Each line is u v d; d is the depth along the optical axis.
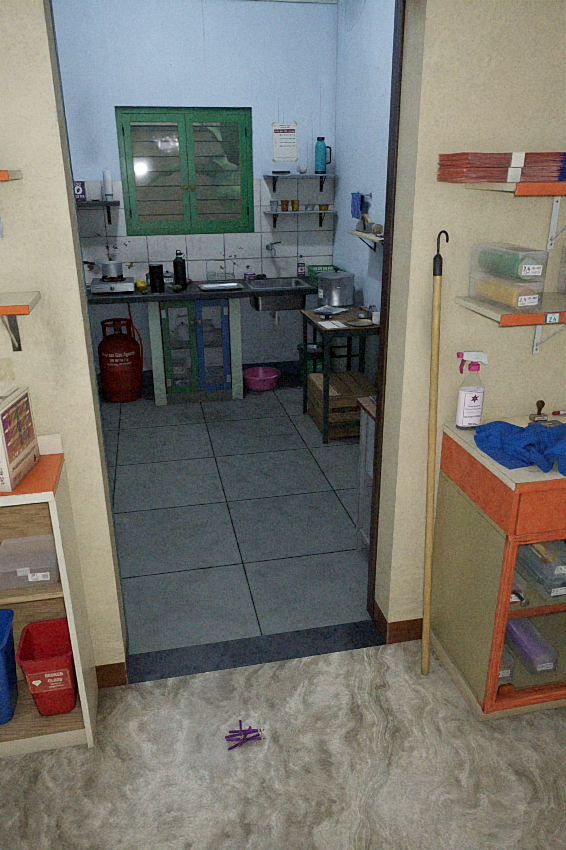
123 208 4.883
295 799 1.833
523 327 2.062
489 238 1.930
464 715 2.109
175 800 1.833
